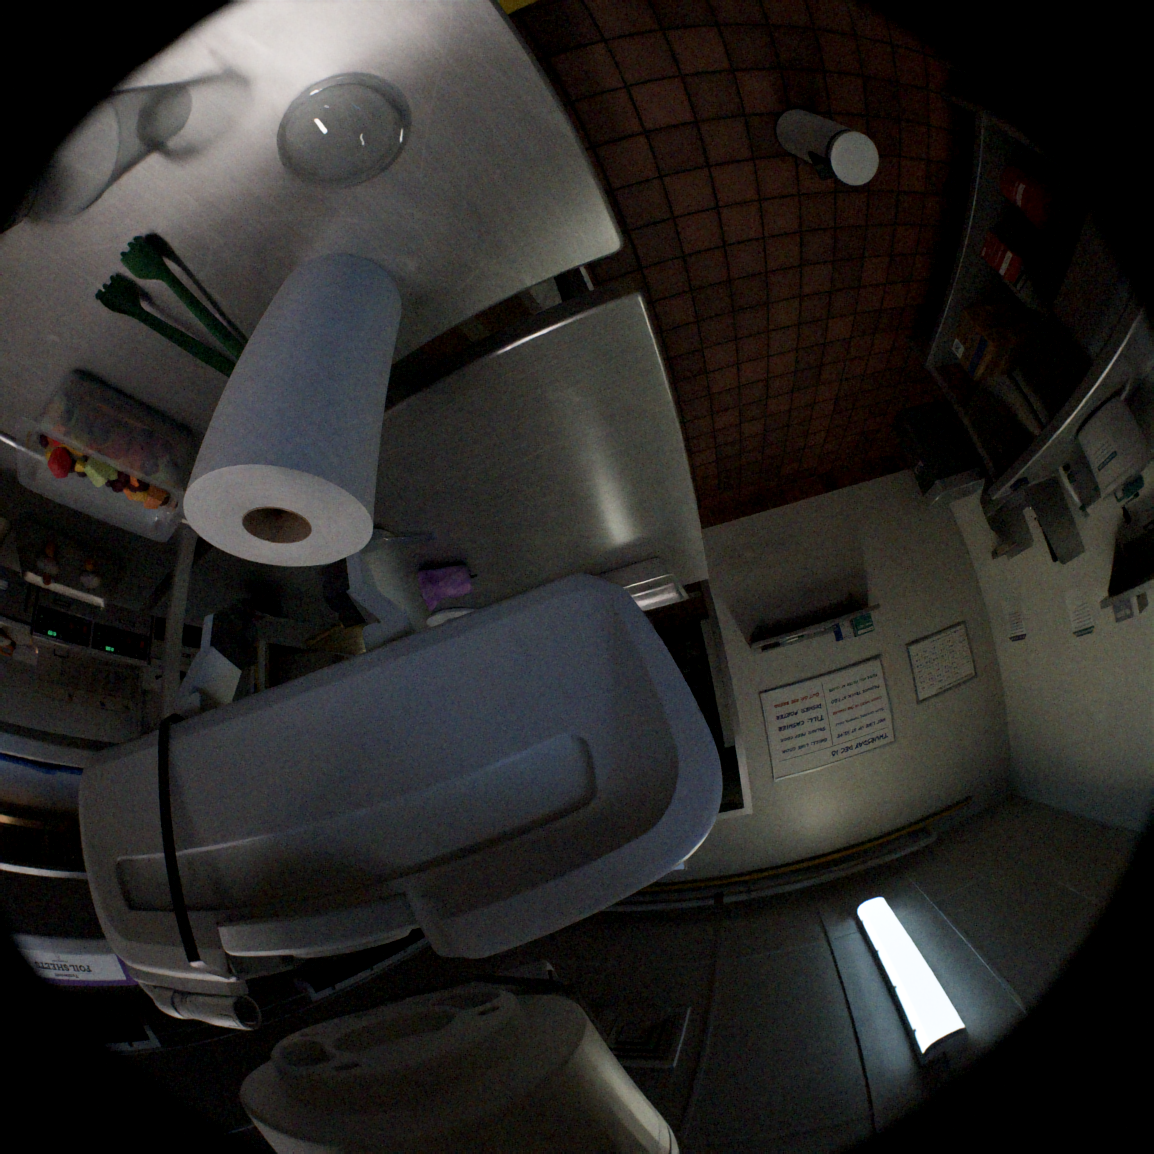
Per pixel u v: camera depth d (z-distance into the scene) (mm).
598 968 1457
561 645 91
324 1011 896
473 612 98
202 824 58
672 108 508
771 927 1417
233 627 106
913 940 716
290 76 68
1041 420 769
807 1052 440
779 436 2021
